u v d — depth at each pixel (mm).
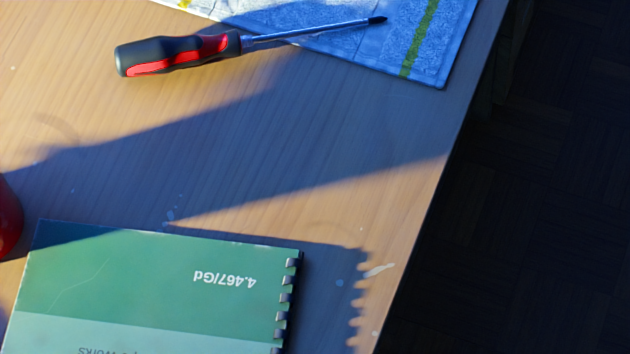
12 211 1011
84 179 1058
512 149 1858
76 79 1104
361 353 980
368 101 1085
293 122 1077
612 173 1835
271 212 1039
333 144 1066
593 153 1851
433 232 1800
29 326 991
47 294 1003
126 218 1040
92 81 1102
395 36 1110
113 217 1041
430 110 1079
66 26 1130
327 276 1011
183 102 1090
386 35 1110
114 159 1066
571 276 1763
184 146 1070
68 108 1090
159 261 1013
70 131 1080
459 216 1811
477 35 1112
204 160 1063
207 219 1037
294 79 1097
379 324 991
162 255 1015
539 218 1806
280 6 1128
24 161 1068
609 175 1834
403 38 1108
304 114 1081
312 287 1007
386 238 1025
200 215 1039
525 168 1843
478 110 1854
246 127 1076
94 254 1017
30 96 1097
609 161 1844
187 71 1104
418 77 1089
